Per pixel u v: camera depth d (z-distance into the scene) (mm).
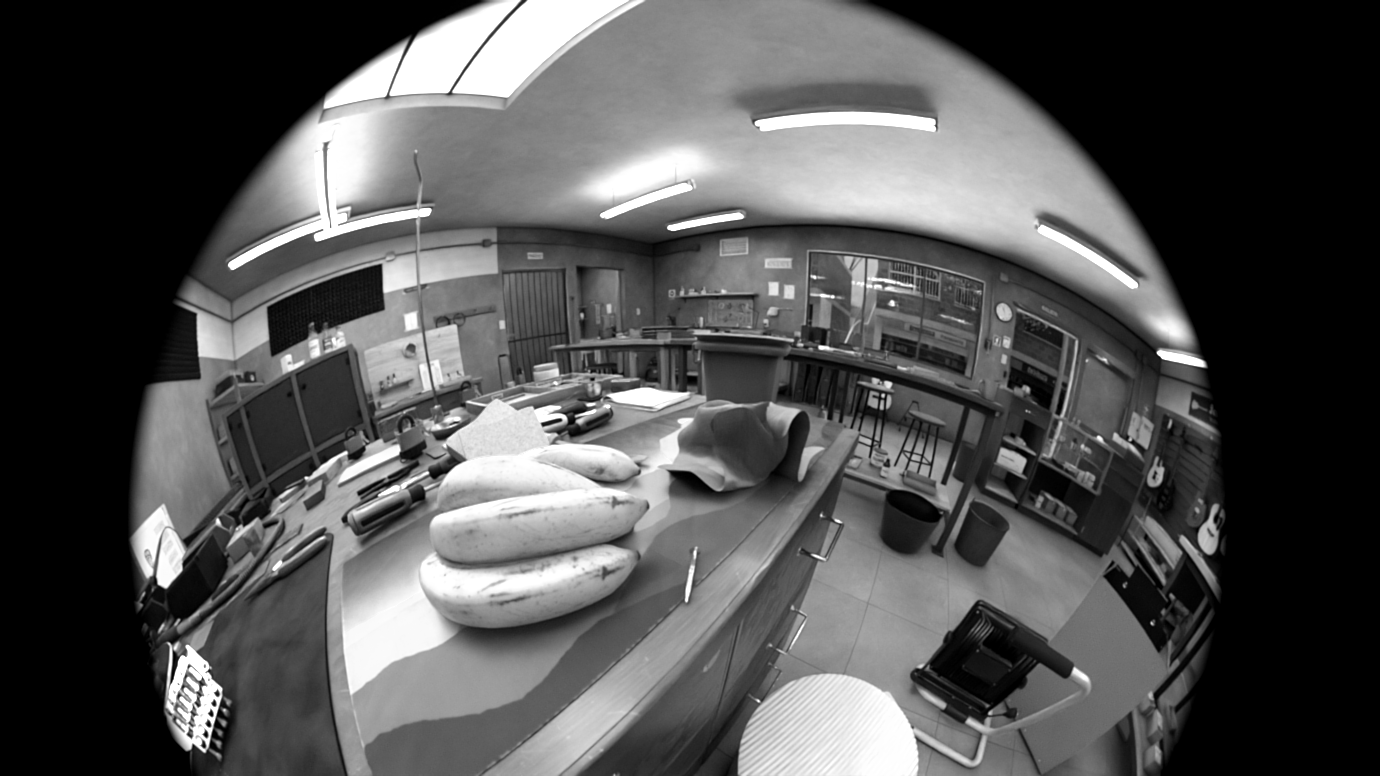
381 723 92
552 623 167
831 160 1189
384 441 553
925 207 1335
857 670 854
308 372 676
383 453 454
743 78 461
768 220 2901
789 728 432
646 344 1962
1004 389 1609
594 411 468
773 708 467
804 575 508
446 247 2068
